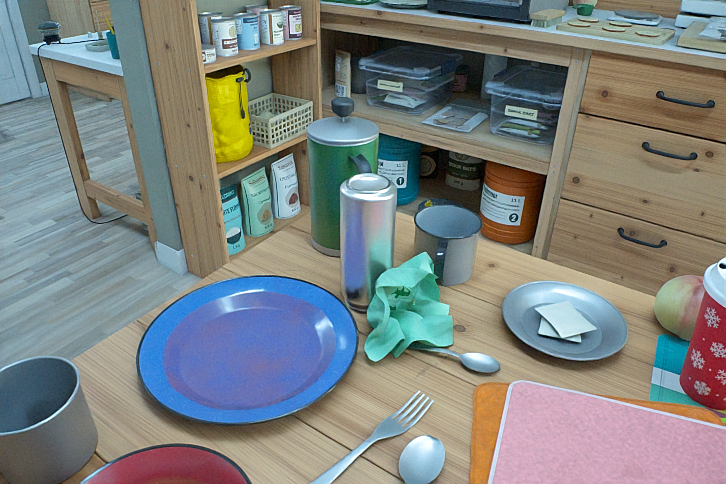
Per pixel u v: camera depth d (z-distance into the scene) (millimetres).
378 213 610
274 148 1934
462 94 2334
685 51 1379
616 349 609
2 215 2425
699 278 642
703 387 550
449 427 537
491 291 730
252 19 1716
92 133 3319
